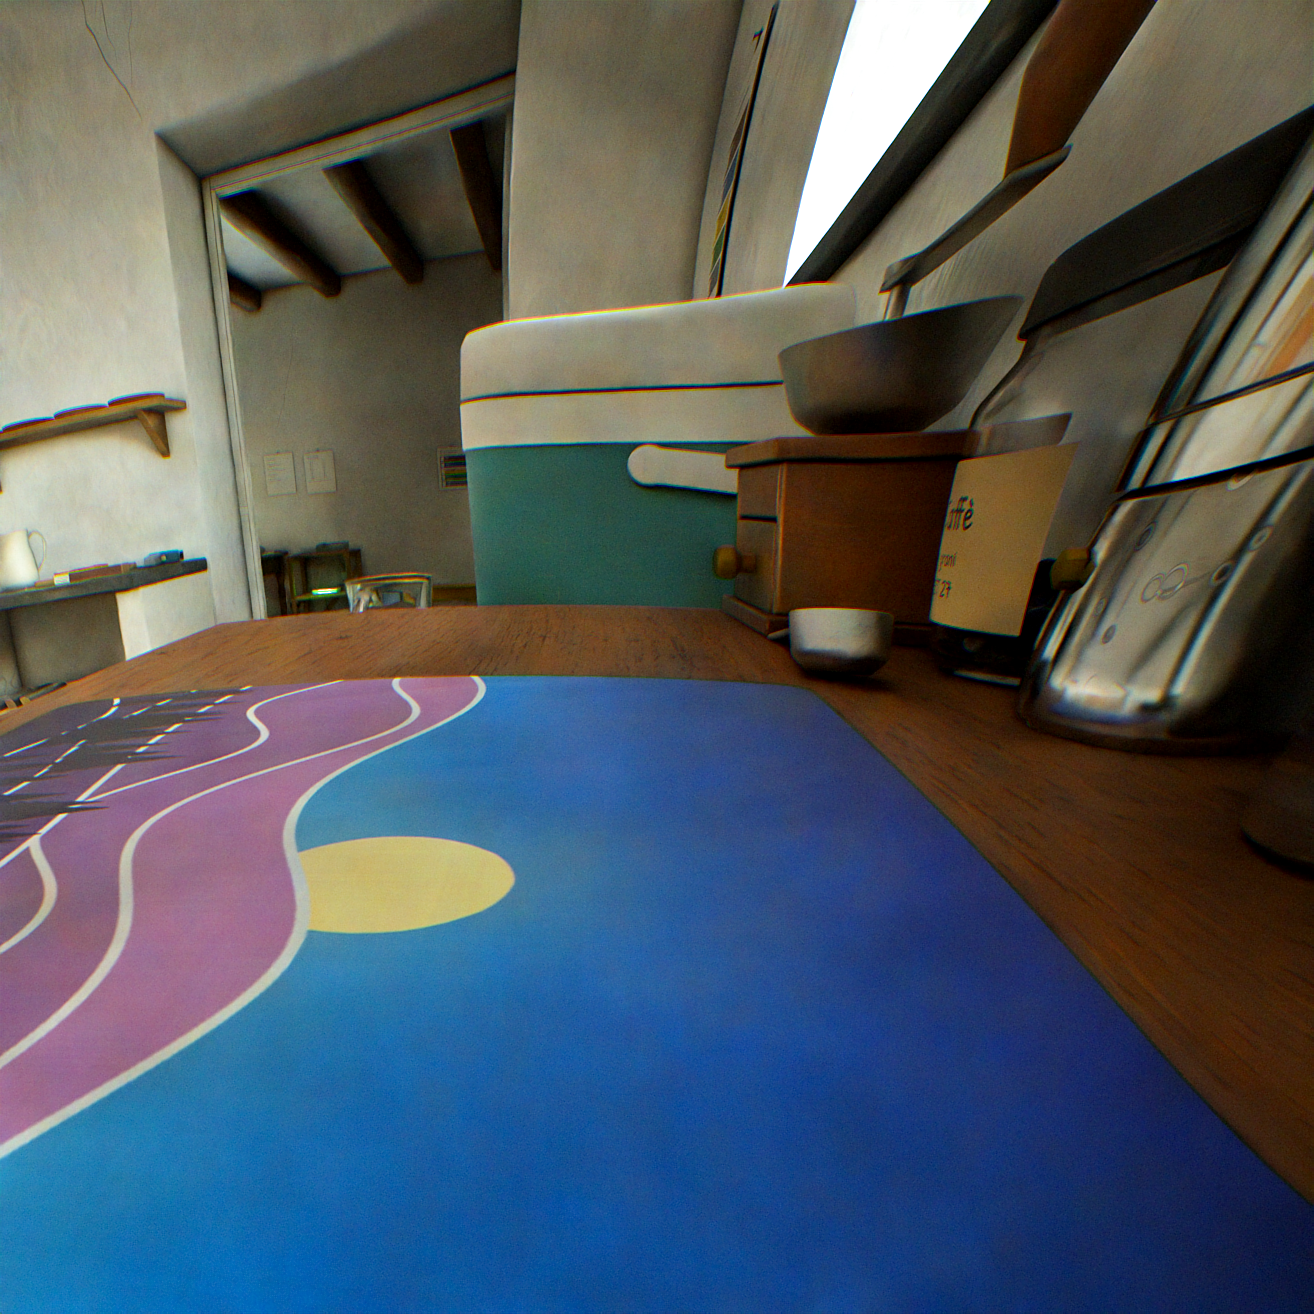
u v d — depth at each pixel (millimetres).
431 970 129
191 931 149
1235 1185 77
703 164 1777
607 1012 116
